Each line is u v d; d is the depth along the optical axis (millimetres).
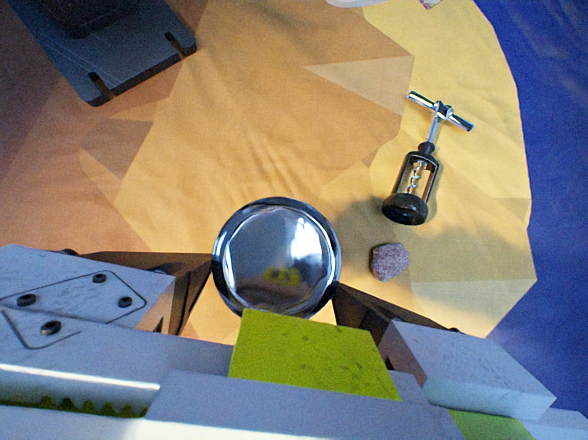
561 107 293
